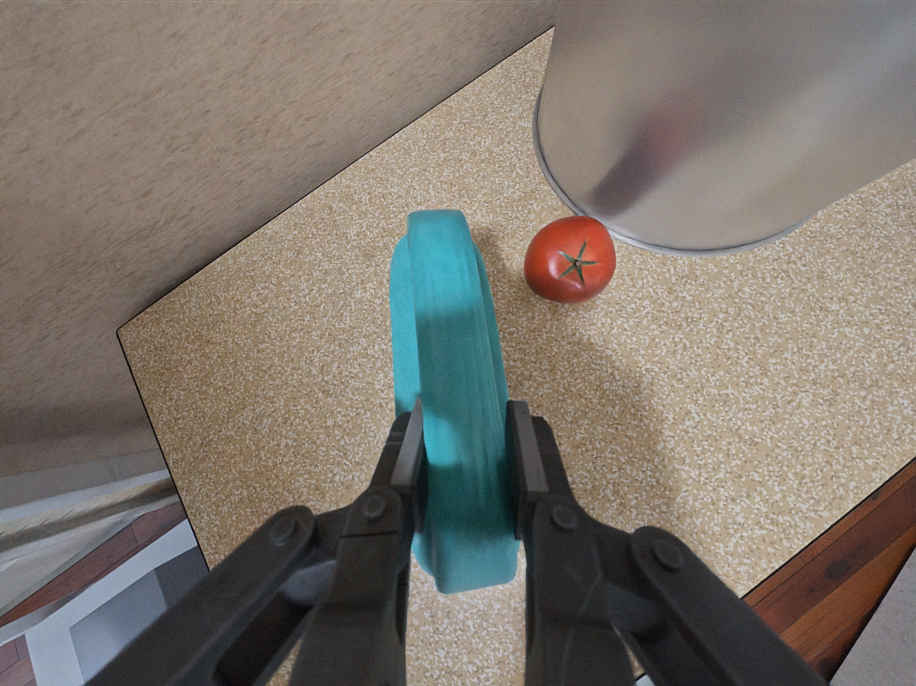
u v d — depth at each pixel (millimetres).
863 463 191
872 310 208
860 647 683
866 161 137
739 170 152
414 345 123
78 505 525
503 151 269
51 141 176
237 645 57
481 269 136
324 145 281
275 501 229
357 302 256
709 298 223
